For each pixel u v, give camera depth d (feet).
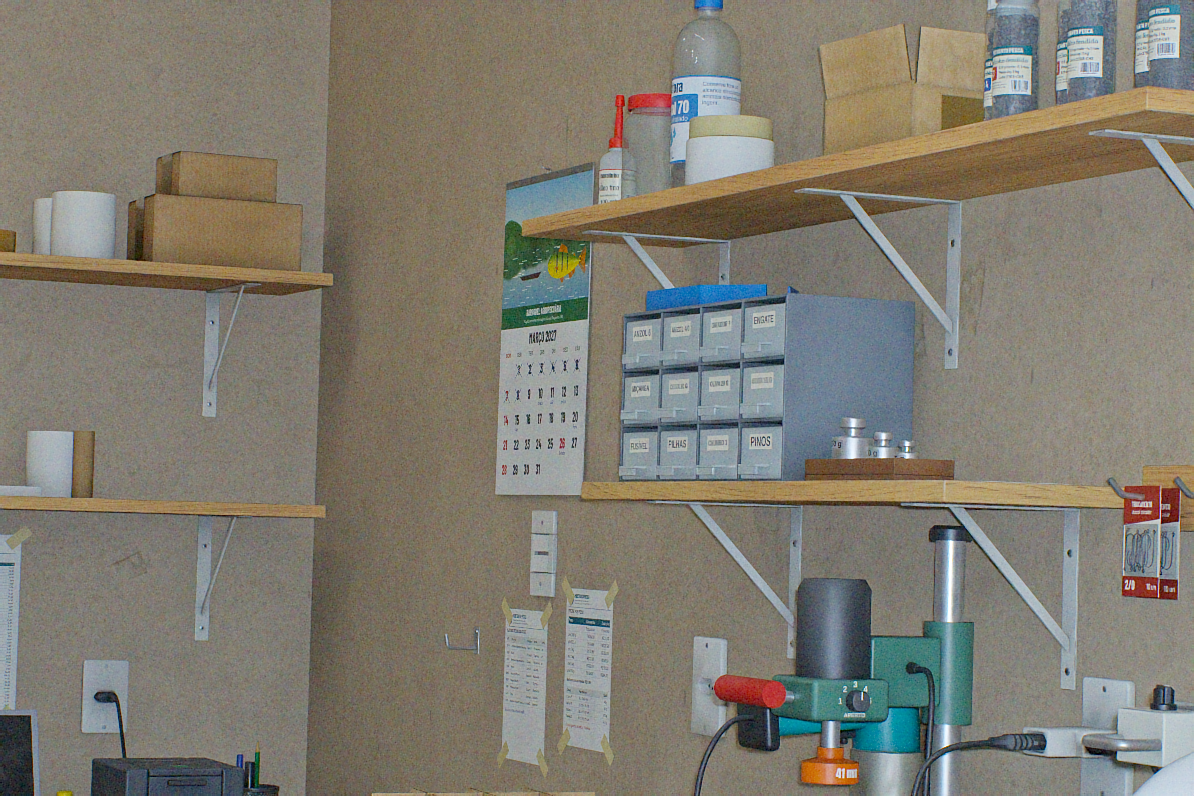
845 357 9.903
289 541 15.894
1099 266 9.150
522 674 13.210
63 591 15.364
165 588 15.596
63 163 15.420
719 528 10.744
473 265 13.976
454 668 13.976
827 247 10.771
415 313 14.665
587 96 12.830
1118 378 9.029
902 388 9.994
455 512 14.051
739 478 10.087
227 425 15.763
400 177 14.947
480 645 13.689
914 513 10.118
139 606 15.534
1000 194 9.698
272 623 15.842
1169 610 8.735
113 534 15.484
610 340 12.497
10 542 15.249
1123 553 8.667
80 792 15.376
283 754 15.850
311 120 16.007
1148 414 8.876
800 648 9.152
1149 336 8.889
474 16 14.104
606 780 12.341
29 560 15.292
